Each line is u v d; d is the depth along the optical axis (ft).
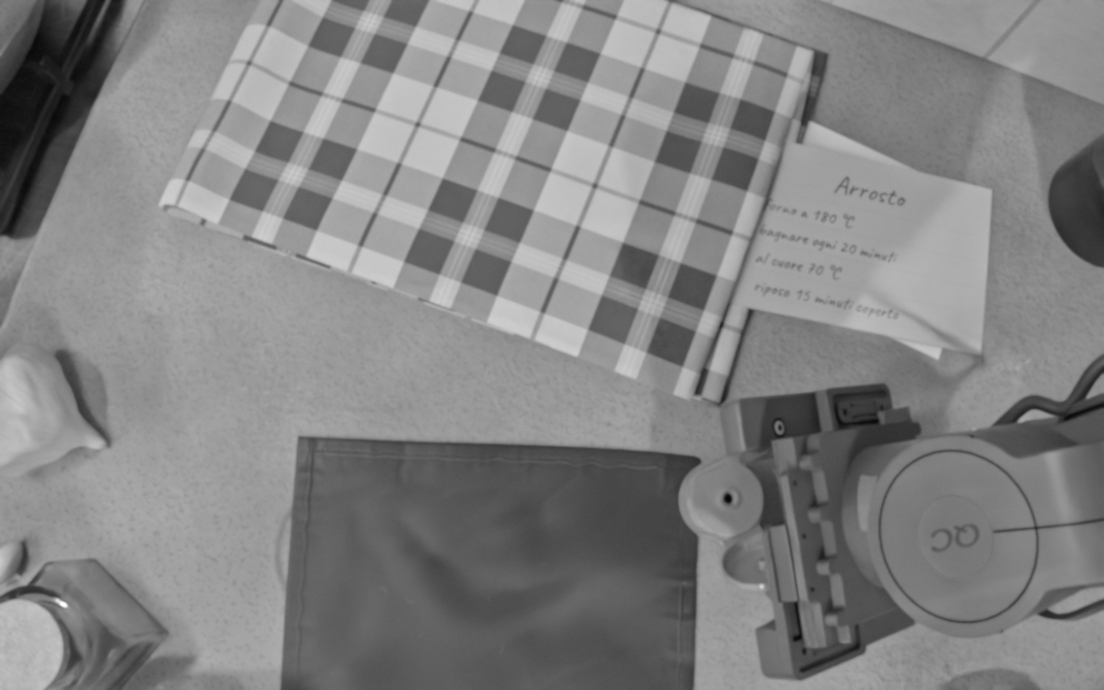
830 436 1.171
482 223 1.676
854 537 1.148
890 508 0.876
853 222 1.674
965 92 1.731
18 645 1.320
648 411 1.644
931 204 1.684
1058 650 1.579
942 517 0.831
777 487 1.624
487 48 1.726
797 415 1.262
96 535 1.620
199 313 1.675
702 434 1.638
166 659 1.589
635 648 1.585
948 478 0.825
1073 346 1.656
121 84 1.743
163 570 1.611
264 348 1.665
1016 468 0.772
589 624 1.591
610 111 1.706
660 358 1.634
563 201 1.681
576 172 1.689
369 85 1.717
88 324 1.674
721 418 1.216
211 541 1.618
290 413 1.648
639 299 1.651
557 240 1.671
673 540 1.610
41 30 1.913
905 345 1.658
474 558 1.608
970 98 1.729
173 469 1.636
